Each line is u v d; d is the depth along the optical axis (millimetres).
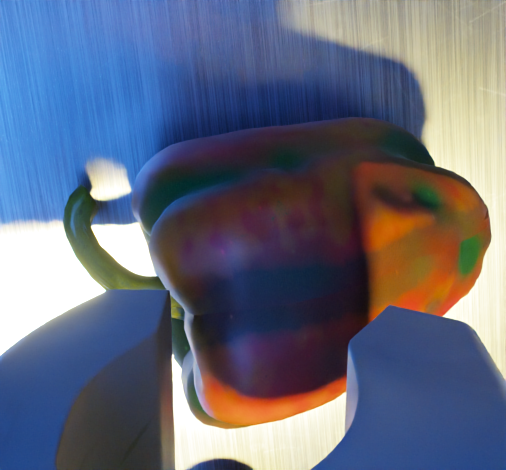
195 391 278
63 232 303
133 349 175
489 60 317
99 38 290
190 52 296
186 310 254
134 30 291
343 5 302
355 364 170
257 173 258
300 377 255
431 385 164
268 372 251
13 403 155
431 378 167
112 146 299
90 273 287
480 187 329
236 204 248
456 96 318
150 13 291
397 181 265
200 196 254
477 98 320
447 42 313
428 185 268
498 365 350
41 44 287
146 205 266
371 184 260
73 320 187
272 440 339
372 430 150
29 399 156
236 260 243
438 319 195
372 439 148
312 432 342
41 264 305
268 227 246
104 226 306
